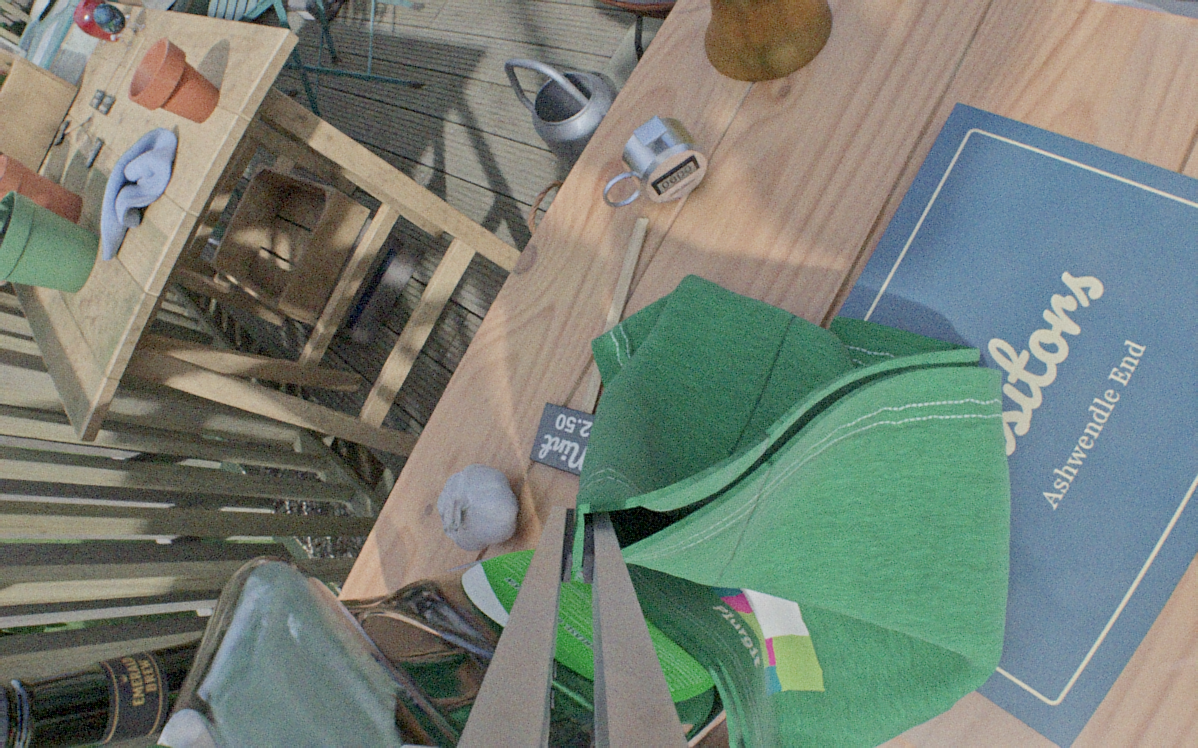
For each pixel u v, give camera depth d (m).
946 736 0.229
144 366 0.797
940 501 0.214
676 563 0.177
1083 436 0.221
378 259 1.338
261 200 1.392
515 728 0.052
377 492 1.385
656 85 0.370
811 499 0.219
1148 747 0.197
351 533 1.073
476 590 0.175
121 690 0.180
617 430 0.194
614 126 0.377
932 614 0.206
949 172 0.267
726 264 0.323
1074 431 0.223
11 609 0.756
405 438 1.180
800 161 0.316
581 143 1.097
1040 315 0.237
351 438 1.094
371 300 1.388
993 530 0.207
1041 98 0.266
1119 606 0.202
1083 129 0.255
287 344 1.622
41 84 0.935
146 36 0.875
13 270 0.652
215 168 0.638
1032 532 0.222
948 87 0.289
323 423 1.042
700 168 0.323
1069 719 0.201
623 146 0.370
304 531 0.971
